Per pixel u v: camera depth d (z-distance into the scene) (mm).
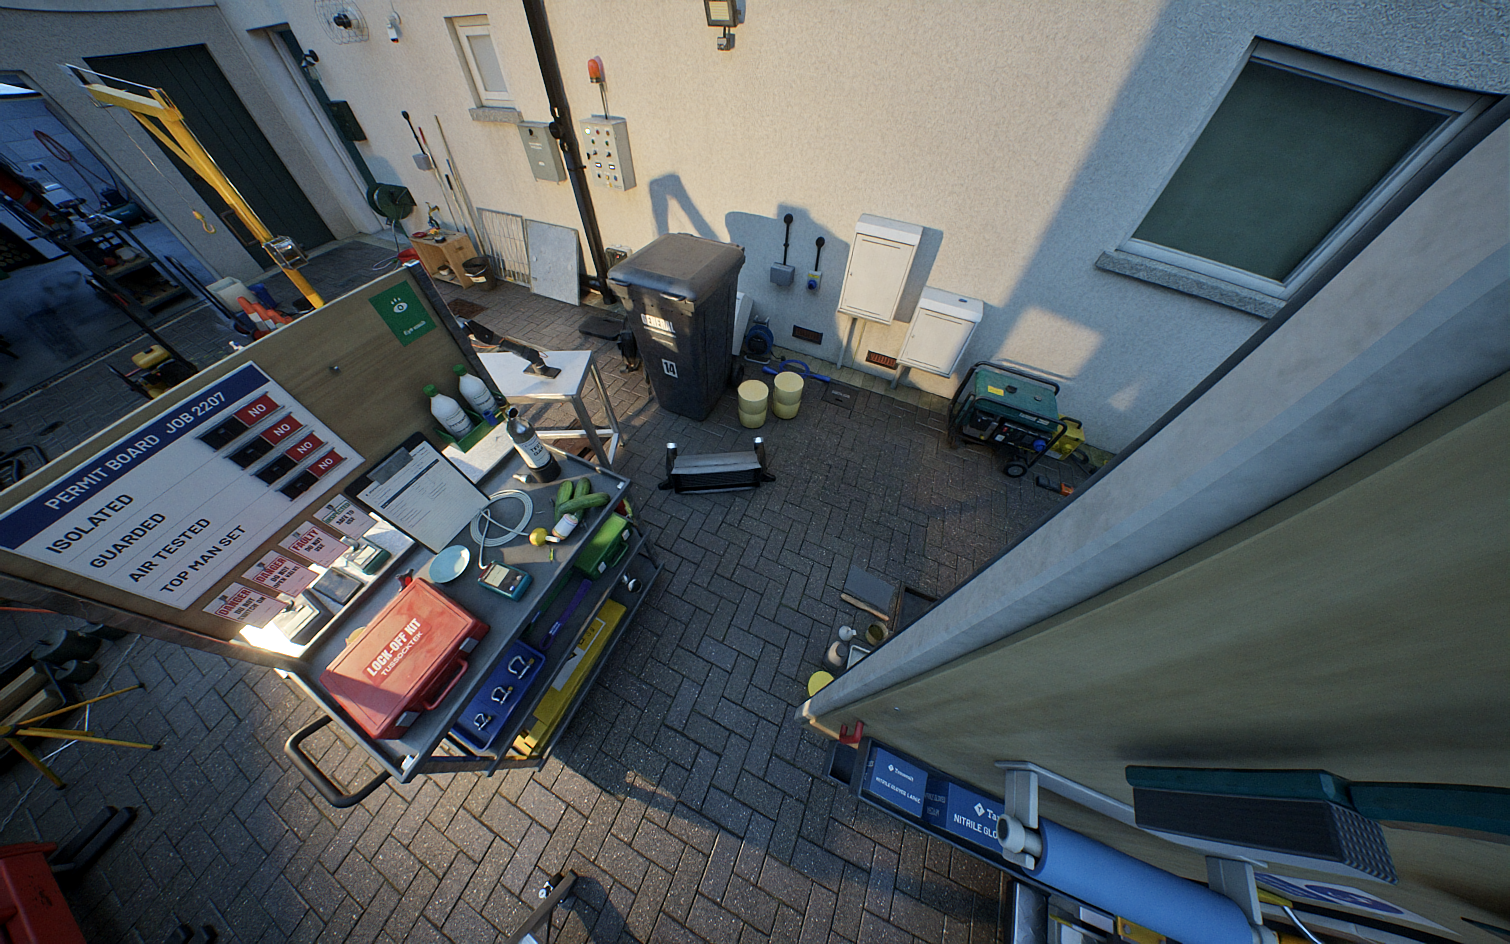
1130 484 152
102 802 1197
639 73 2206
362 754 1410
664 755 1489
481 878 1221
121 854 1118
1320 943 401
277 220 3999
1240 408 112
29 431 2370
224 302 2819
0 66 2140
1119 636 184
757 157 2298
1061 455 2552
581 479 1233
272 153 3750
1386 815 133
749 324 3265
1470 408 70
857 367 3117
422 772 797
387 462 912
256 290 3407
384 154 3539
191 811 1226
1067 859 361
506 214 3470
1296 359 97
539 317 3459
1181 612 154
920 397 2954
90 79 2461
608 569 1446
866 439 2640
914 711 451
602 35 2123
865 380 3055
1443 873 211
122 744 1246
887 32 1664
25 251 4395
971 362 2672
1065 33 1425
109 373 2825
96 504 497
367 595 993
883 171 2086
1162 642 173
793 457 2506
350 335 776
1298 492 106
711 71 2060
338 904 1134
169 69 2852
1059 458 2576
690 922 1191
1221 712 192
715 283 1961
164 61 2806
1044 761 388
